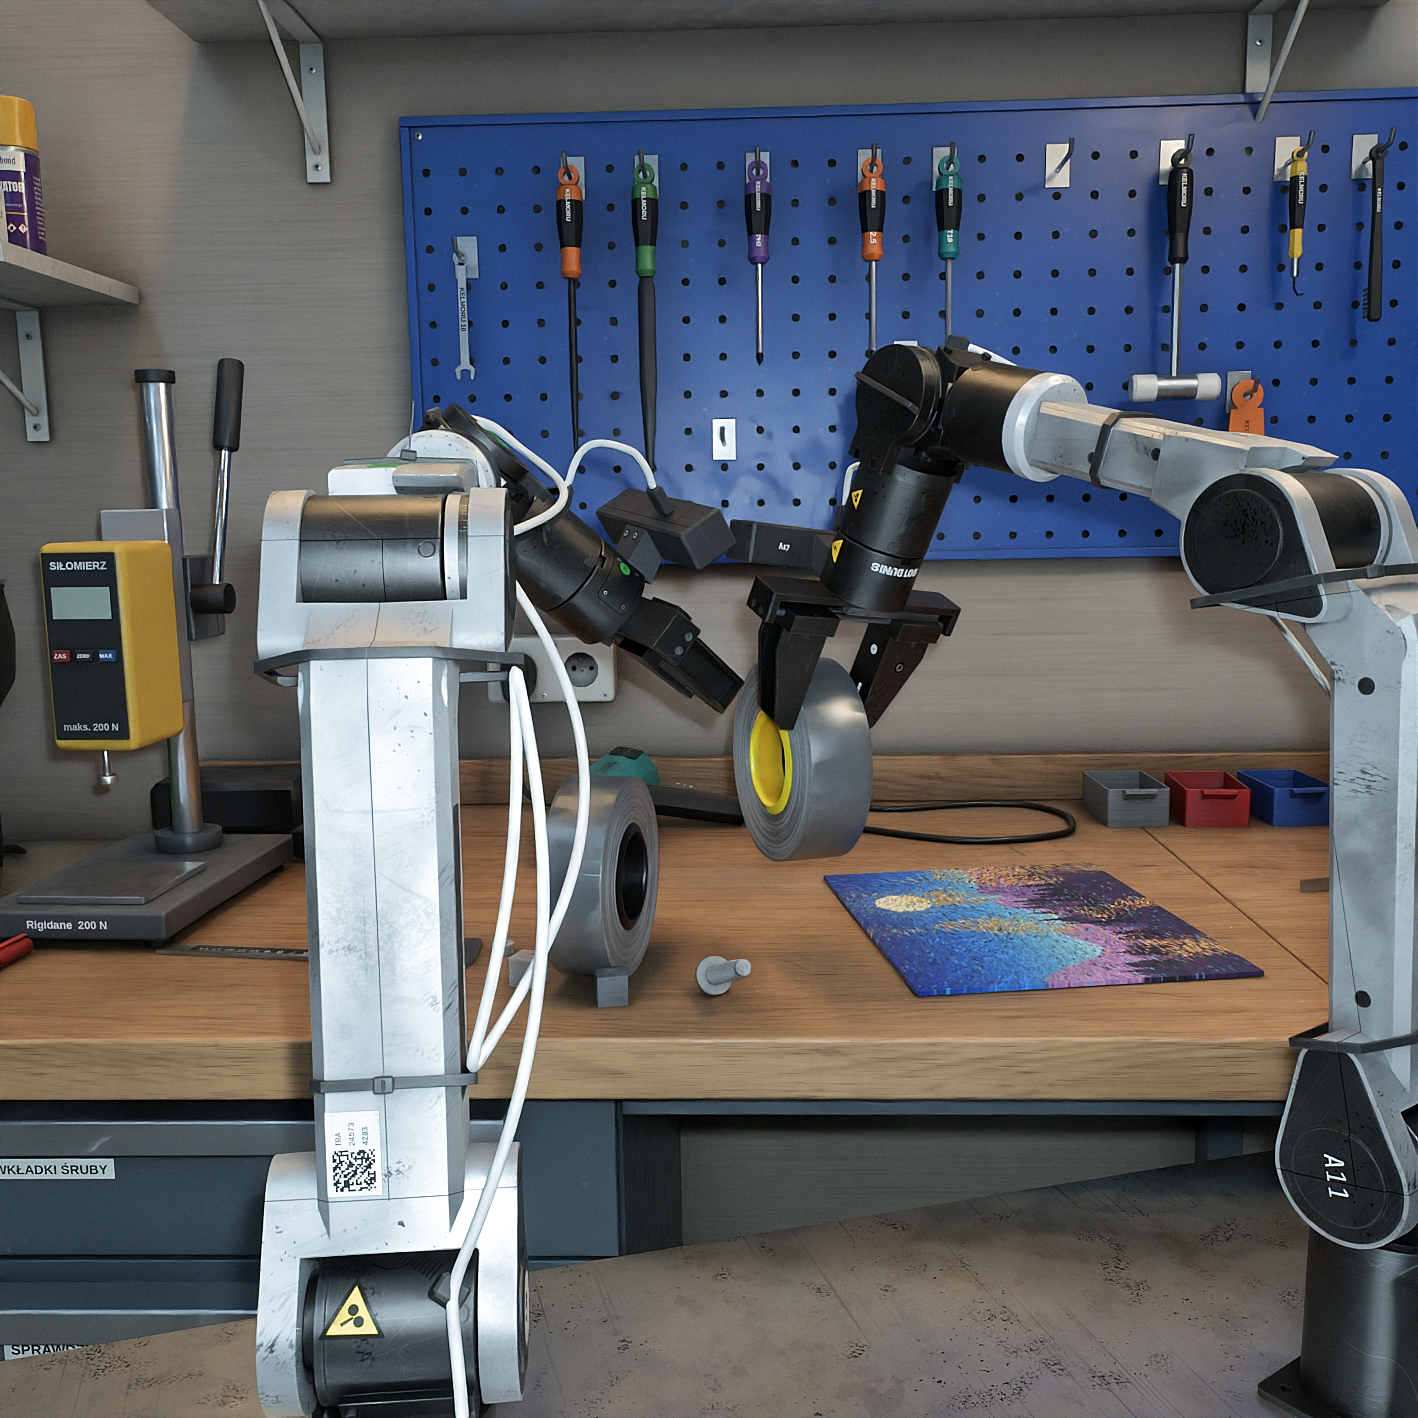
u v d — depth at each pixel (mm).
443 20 1385
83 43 1450
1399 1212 593
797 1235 809
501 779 1524
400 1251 499
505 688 1465
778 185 1429
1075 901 1111
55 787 1568
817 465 1469
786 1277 765
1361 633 602
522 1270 512
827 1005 900
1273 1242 795
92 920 1034
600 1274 771
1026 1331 713
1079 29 1412
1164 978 933
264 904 1154
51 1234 937
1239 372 1439
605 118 1423
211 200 1468
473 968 984
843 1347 701
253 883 1220
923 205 1427
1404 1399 618
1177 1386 668
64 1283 941
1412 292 1423
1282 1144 636
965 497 1469
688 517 820
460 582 532
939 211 1387
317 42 1433
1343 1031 621
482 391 1471
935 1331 714
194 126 1458
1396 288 1423
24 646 1546
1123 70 1416
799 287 1444
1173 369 1403
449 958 499
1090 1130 1583
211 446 1506
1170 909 1099
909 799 1510
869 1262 779
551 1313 735
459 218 1446
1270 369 1439
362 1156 497
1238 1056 837
